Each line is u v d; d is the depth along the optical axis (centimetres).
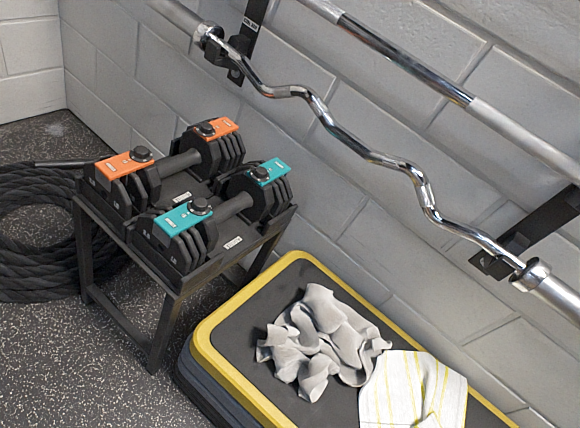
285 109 94.2
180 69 109.9
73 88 152.1
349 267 107.0
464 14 62.8
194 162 86.0
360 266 104.8
